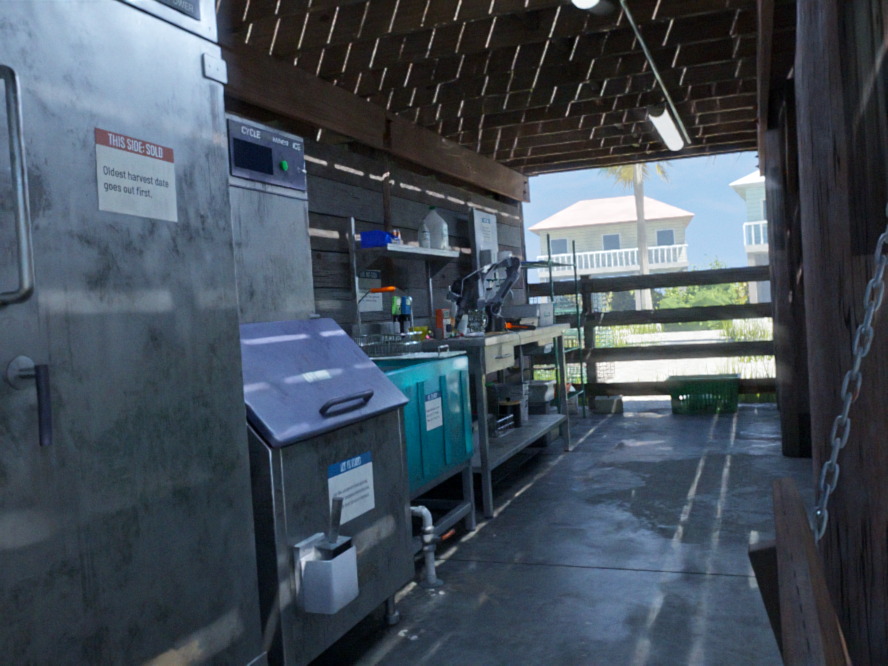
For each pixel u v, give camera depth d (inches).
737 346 274.68
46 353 52.58
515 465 200.16
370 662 92.20
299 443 80.53
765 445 204.60
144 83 62.52
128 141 60.54
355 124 170.00
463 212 234.17
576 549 129.14
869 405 54.34
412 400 119.43
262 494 76.22
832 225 55.69
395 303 159.75
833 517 57.18
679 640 92.62
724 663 86.15
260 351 86.54
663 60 163.56
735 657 87.39
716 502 152.31
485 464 151.08
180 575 63.26
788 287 186.22
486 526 146.20
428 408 124.86
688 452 202.14
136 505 59.29
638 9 134.04
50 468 52.38
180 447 64.07
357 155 173.15
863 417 54.64
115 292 58.51
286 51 140.54
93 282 56.63
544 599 108.24
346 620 87.33
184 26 68.10
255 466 76.38
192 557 64.68
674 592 107.66
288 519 77.94
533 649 92.80
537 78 173.17
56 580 52.34
